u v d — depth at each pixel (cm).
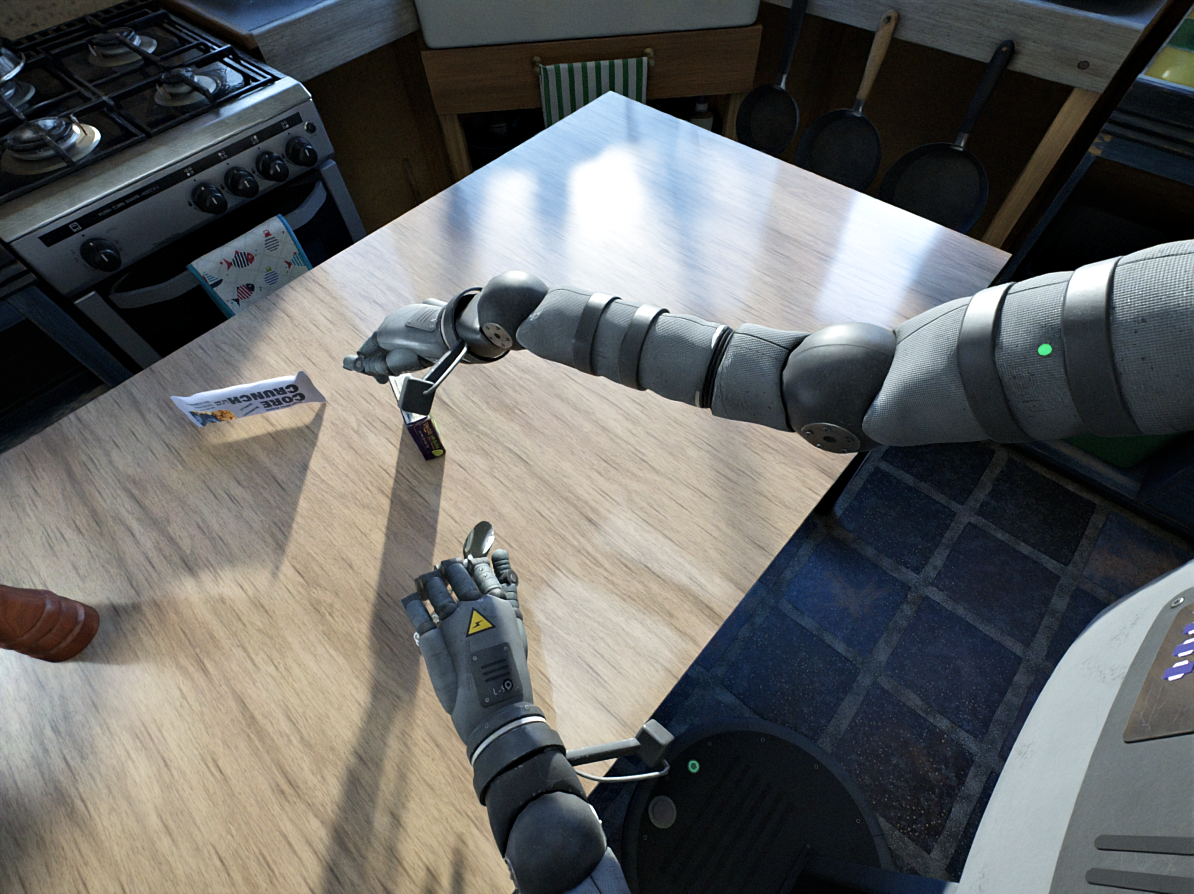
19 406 104.1
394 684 54.7
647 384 41.0
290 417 72.9
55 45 109.8
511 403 72.7
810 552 145.8
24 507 67.2
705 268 85.1
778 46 175.5
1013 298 26.1
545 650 55.9
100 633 58.6
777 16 168.8
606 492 65.1
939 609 136.4
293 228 104.9
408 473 67.6
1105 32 95.0
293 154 99.2
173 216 92.8
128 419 73.8
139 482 68.5
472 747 39.5
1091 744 16.2
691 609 57.5
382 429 71.3
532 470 67.1
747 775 100.6
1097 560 141.3
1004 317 25.9
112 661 57.0
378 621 58.1
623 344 39.9
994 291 27.1
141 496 67.4
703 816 97.5
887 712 124.8
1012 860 16.2
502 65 133.8
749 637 134.9
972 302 27.5
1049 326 24.2
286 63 111.8
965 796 116.1
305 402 72.5
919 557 143.6
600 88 134.6
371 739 52.2
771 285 82.5
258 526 64.6
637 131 106.4
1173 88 90.9
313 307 83.9
